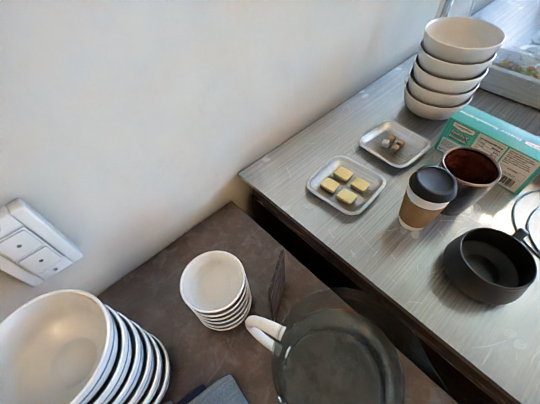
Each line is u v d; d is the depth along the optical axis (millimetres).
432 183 416
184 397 407
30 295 423
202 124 461
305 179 573
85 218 413
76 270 454
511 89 677
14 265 358
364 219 511
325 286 503
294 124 636
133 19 315
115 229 461
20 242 342
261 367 433
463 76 553
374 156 603
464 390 432
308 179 552
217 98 452
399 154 602
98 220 430
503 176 527
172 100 401
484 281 381
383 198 537
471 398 430
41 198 355
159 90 380
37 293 429
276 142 628
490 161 459
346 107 708
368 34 634
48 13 266
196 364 439
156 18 329
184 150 466
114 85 339
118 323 325
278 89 536
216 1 365
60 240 381
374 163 591
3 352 274
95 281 495
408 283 438
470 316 406
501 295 383
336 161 586
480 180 482
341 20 547
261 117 548
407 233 490
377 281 442
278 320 473
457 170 506
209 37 386
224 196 610
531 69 675
